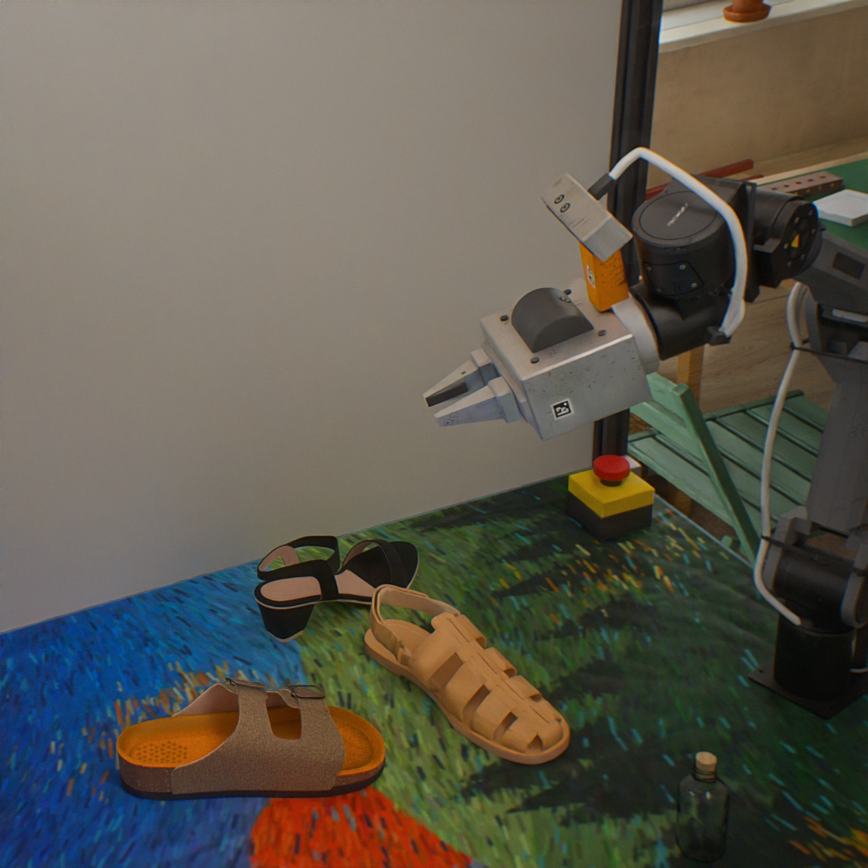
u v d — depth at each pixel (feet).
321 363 5.444
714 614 5.196
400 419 5.677
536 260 5.557
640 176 5.420
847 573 4.544
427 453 5.793
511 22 5.087
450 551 5.667
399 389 5.613
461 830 4.421
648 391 3.419
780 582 4.657
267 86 4.890
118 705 5.064
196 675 5.161
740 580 5.351
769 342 10.703
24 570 5.412
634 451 8.410
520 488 6.008
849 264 3.858
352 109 5.030
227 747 4.516
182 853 4.445
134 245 4.982
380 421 5.650
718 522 10.360
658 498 5.852
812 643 4.664
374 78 5.007
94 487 5.354
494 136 5.261
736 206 3.337
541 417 3.430
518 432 5.896
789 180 9.355
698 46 11.612
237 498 5.588
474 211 5.372
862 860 4.224
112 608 5.559
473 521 5.831
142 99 4.766
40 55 4.595
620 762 4.610
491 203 5.380
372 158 5.138
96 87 4.698
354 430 5.628
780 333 10.696
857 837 4.295
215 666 5.194
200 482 5.499
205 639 5.335
